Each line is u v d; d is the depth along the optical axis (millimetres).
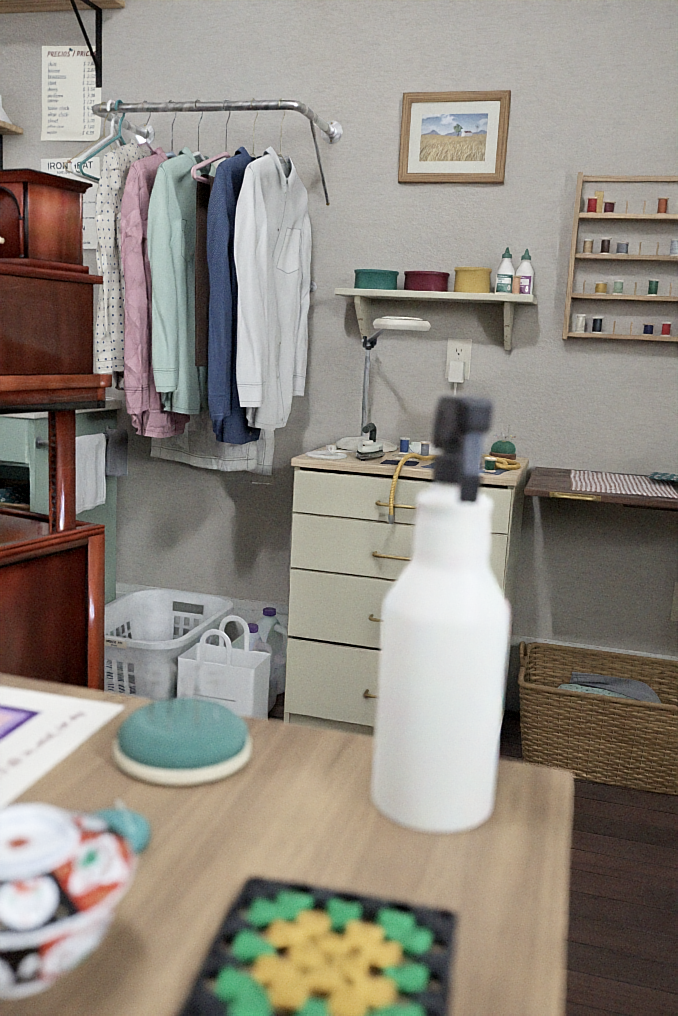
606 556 2626
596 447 2584
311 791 674
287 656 2449
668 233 2442
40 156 2907
